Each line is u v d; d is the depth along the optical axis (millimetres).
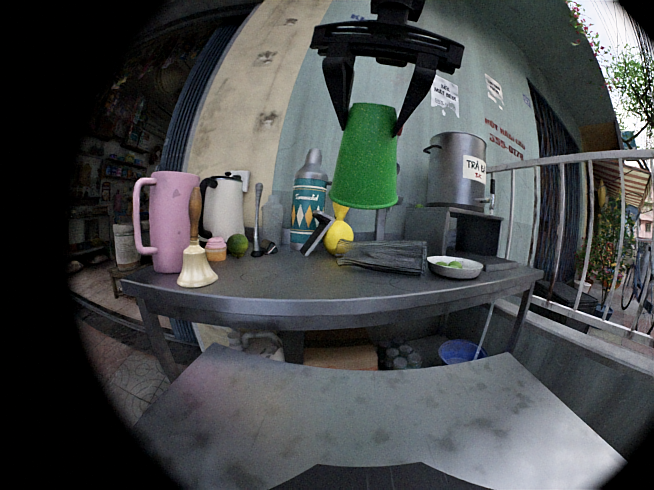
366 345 620
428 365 746
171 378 148
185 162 485
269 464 58
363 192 185
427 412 147
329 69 123
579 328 914
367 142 165
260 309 222
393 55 139
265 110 590
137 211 120
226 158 558
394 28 103
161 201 171
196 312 194
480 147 638
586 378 314
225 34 459
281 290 263
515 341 571
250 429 85
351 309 277
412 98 145
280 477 50
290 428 104
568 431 69
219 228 387
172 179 181
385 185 191
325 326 289
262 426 94
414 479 65
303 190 564
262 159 627
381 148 171
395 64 204
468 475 65
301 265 418
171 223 193
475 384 185
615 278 337
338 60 118
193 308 175
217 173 551
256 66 514
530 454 65
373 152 170
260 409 113
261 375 160
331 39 110
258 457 60
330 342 609
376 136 164
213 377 122
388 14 99
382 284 354
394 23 95
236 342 389
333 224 546
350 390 174
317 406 141
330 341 615
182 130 535
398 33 111
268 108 594
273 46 516
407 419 138
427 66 125
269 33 480
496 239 721
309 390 161
